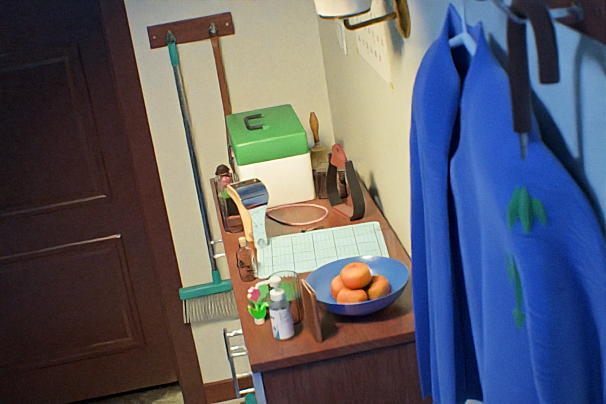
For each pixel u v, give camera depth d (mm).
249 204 2430
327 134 3349
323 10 1950
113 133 3415
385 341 2033
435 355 1733
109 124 3402
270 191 2725
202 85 3230
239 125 2817
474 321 1470
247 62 3226
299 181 2727
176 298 3459
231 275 2393
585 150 1205
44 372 3683
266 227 2626
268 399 2044
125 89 3186
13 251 3506
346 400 2072
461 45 1475
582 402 1284
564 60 1215
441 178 1492
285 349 2041
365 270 2115
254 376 2025
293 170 2714
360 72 2626
